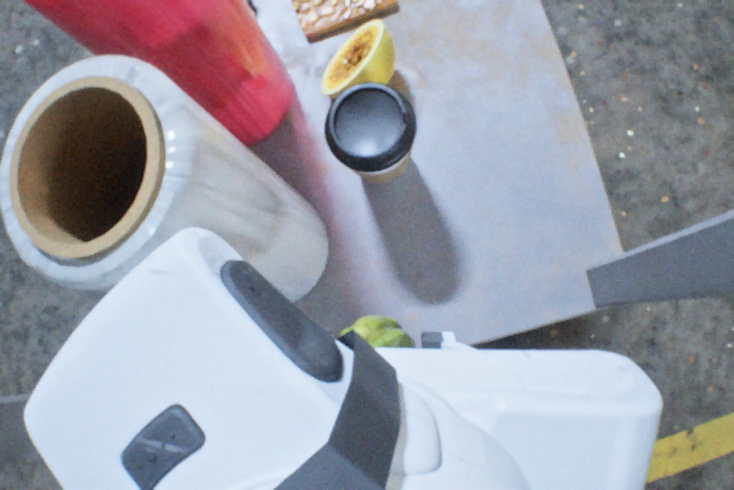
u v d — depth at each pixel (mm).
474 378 214
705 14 1230
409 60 545
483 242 519
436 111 537
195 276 115
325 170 542
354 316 525
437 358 231
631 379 198
